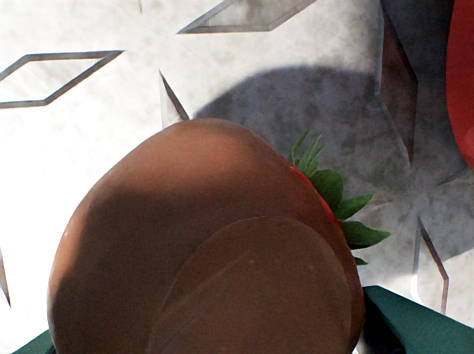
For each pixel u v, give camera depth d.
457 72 0.113
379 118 0.133
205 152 0.092
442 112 0.134
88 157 0.127
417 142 0.136
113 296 0.092
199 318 0.091
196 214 0.089
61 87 0.121
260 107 0.128
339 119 0.132
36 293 0.136
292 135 0.131
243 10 0.121
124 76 0.122
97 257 0.092
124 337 0.093
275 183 0.091
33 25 0.116
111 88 0.122
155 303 0.091
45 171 0.127
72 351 0.099
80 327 0.096
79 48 0.119
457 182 0.141
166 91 0.124
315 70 0.127
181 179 0.091
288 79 0.127
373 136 0.134
